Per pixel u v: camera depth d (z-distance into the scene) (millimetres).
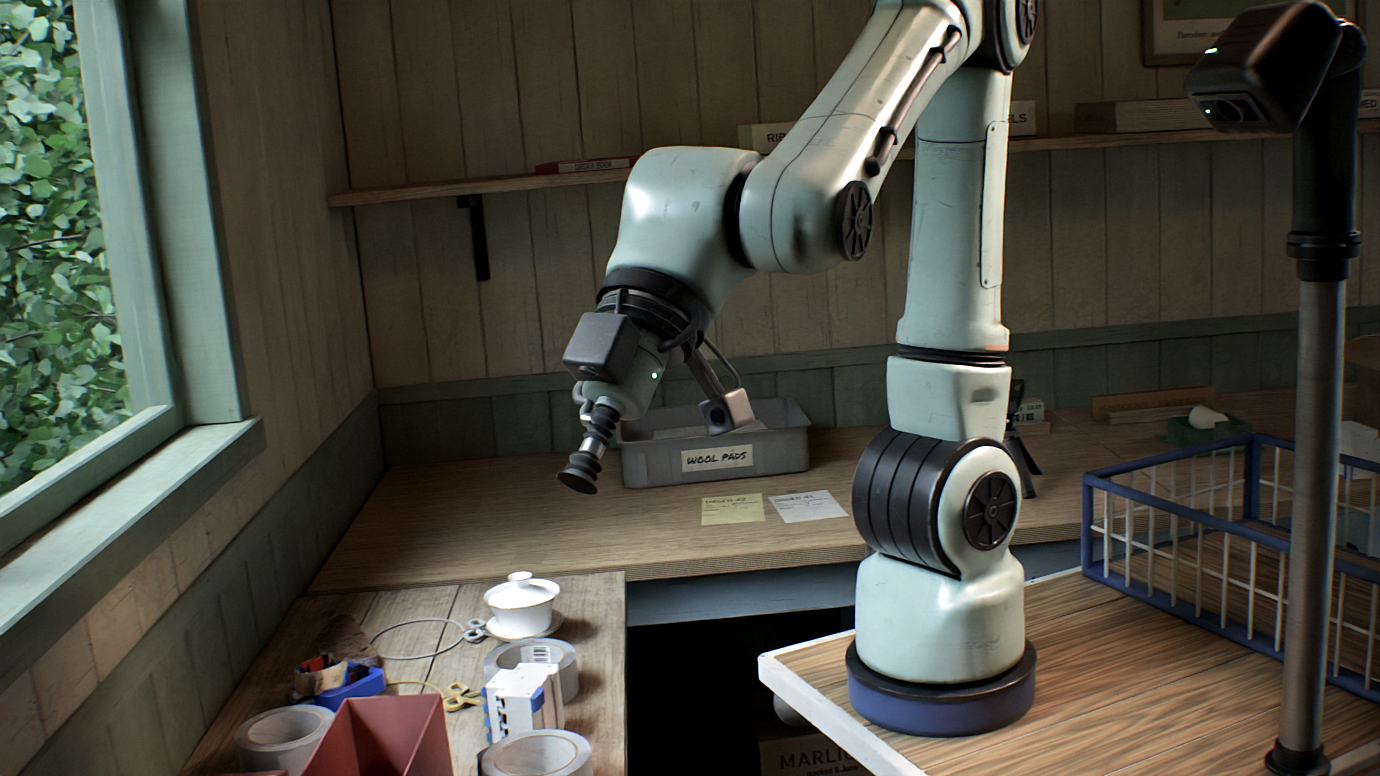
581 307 2492
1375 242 2542
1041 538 1896
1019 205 2490
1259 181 2502
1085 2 2409
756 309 2510
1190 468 2103
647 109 2415
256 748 1265
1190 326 2555
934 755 1008
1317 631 892
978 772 975
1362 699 1020
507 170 2427
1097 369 2571
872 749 1032
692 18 2391
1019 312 2537
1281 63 761
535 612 1569
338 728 1177
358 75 2373
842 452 2384
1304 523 879
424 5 2351
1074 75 2439
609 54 2389
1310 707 905
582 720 1381
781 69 2411
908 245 2497
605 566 1871
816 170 723
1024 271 2519
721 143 2436
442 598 1784
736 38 2394
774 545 1900
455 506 2229
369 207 2429
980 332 1014
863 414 2568
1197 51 2429
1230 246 2529
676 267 723
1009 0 943
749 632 2658
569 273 2476
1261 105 775
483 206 2440
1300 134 822
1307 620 892
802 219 714
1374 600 1000
